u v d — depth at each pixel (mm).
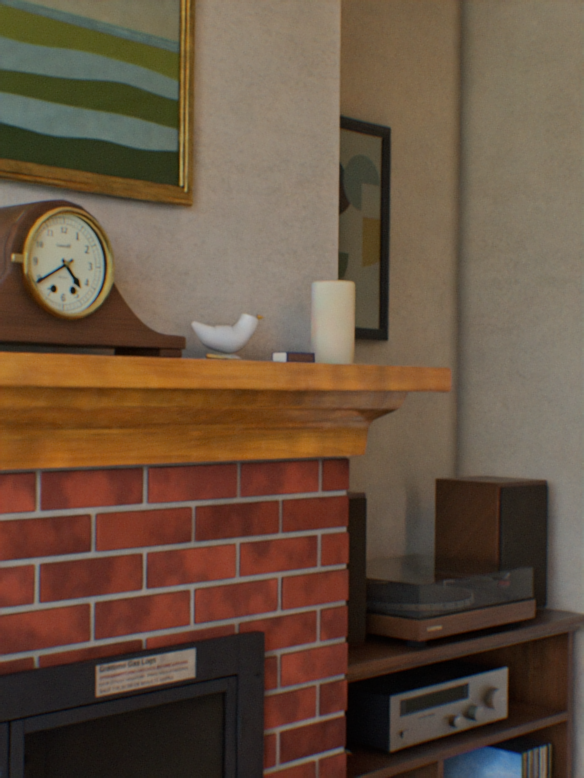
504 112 3425
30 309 1767
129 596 2073
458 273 3520
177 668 2107
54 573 1962
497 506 3079
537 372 3352
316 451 2345
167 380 1894
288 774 2330
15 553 1913
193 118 2157
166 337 1941
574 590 3275
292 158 2369
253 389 2023
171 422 2070
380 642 2754
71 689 1957
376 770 2629
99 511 2028
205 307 2219
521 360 3384
